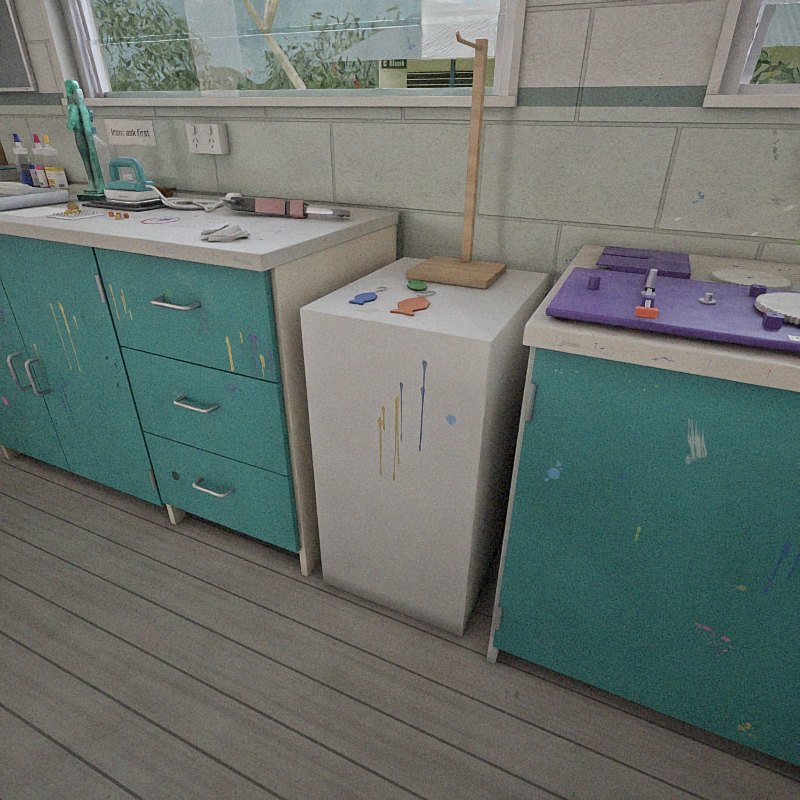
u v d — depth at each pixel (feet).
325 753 3.041
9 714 3.217
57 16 5.054
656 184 3.518
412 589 3.733
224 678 3.441
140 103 4.913
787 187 3.235
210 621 3.830
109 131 5.292
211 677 3.446
